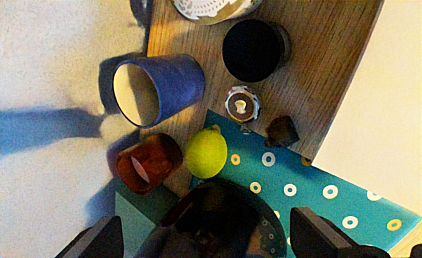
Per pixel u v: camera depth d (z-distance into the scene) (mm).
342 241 69
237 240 234
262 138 293
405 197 148
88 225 448
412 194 145
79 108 306
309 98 245
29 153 267
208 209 262
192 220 250
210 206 266
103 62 306
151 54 341
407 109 131
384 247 254
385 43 126
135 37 333
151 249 231
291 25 228
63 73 262
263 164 306
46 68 240
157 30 319
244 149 314
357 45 203
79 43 261
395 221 237
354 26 199
